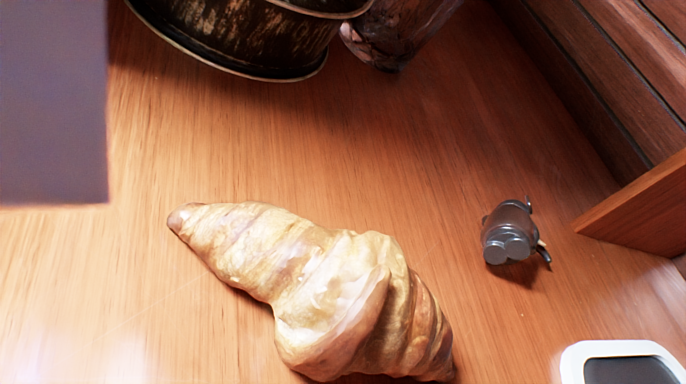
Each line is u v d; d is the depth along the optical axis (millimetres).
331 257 204
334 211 292
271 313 227
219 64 315
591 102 644
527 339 316
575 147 589
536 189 459
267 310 227
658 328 422
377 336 201
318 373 195
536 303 346
